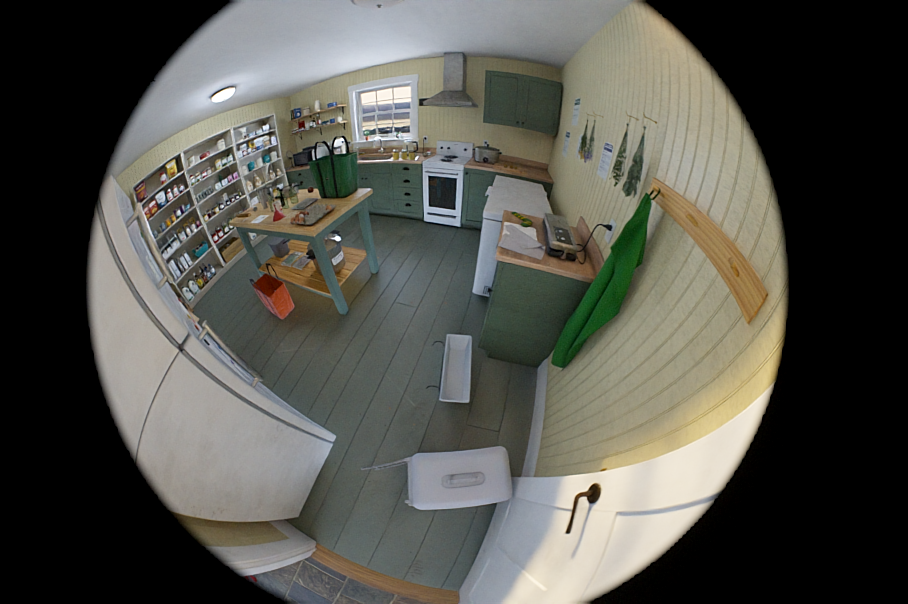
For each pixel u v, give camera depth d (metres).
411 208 2.993
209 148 1.558
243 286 2.146
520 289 1.096
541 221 1.298
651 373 0.390
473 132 2.541
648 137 0.428
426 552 0.579
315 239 1.341
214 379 0.373
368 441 1.135
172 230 1.334
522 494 0.632
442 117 2.501
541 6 0.389
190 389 0.276
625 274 0.566
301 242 2.379
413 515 0.784
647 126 0.412
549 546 0.249
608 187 0.845
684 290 0.323
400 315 1.909
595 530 0.167
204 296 1.981
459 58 1.684
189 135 1.086
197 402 0.291
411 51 1.586
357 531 0.651
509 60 1.660
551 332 1.228
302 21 0.436
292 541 0.385
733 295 0.134
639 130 0.475
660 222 0.445
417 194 2.810
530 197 1.766
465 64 1.822
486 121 2.138
